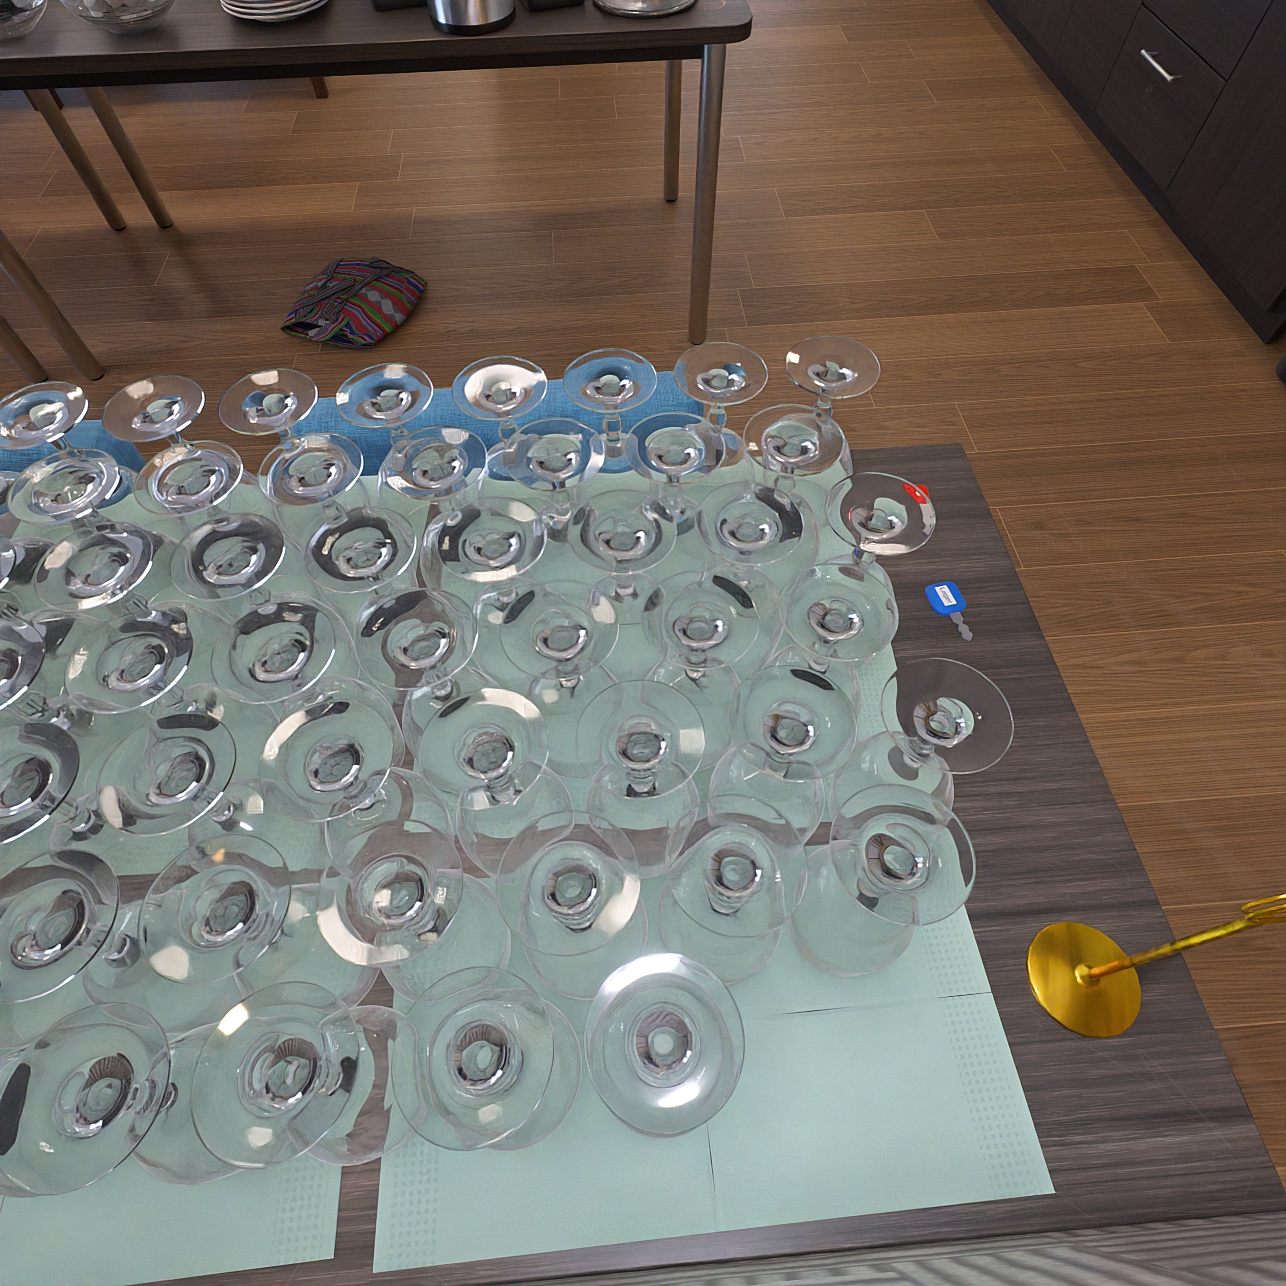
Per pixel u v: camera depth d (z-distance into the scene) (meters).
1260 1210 0.367
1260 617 1.624
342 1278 0.358
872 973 0.424
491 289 2.293
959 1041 0.406
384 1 1.517
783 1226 0.366
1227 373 2.043
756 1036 0.408
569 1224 0.367
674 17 1.501
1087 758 0.492
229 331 2.199
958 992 0.419
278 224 2.499
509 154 2.726
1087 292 2.244
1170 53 2.277
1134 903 0.444
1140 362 2.073
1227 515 1.778
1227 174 2.105
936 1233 0.364
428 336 2.176
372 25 1.498
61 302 2.283
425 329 2.193
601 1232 0.365
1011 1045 0.405
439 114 2.895
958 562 0.579
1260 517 1.773
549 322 2.203
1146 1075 0.397
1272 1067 1.180
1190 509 1.789
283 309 2.252
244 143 2.792
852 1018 0.413
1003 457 1.888
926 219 2.464
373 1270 0.358
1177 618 1.626
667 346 2.138
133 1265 0.361
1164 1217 0.366
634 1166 0.378
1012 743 0.499
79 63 1.452
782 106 2.893
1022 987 0.420
